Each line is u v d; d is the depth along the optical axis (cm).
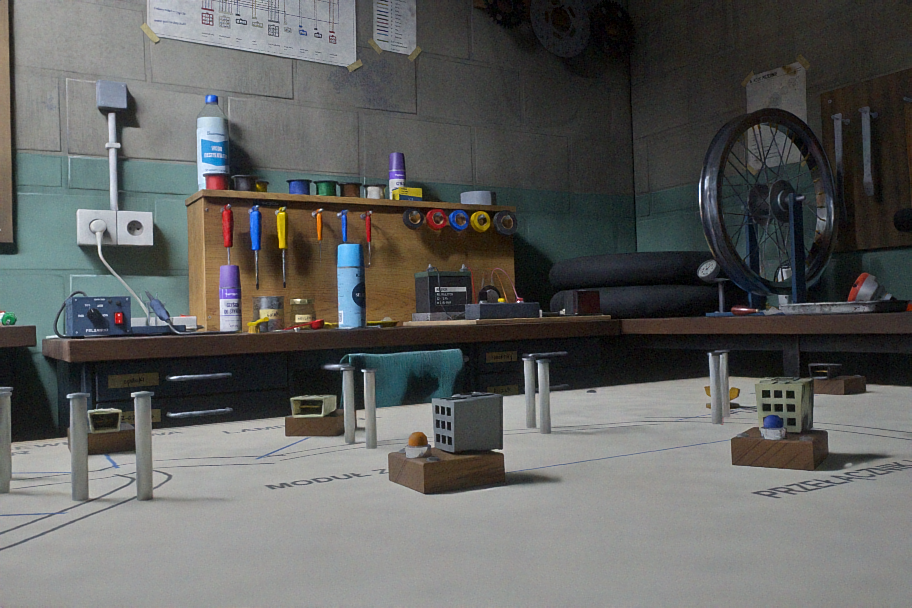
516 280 267.1
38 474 36.7
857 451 35.8
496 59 266.2
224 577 20.8
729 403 48.8
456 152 256.8
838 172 219.9
